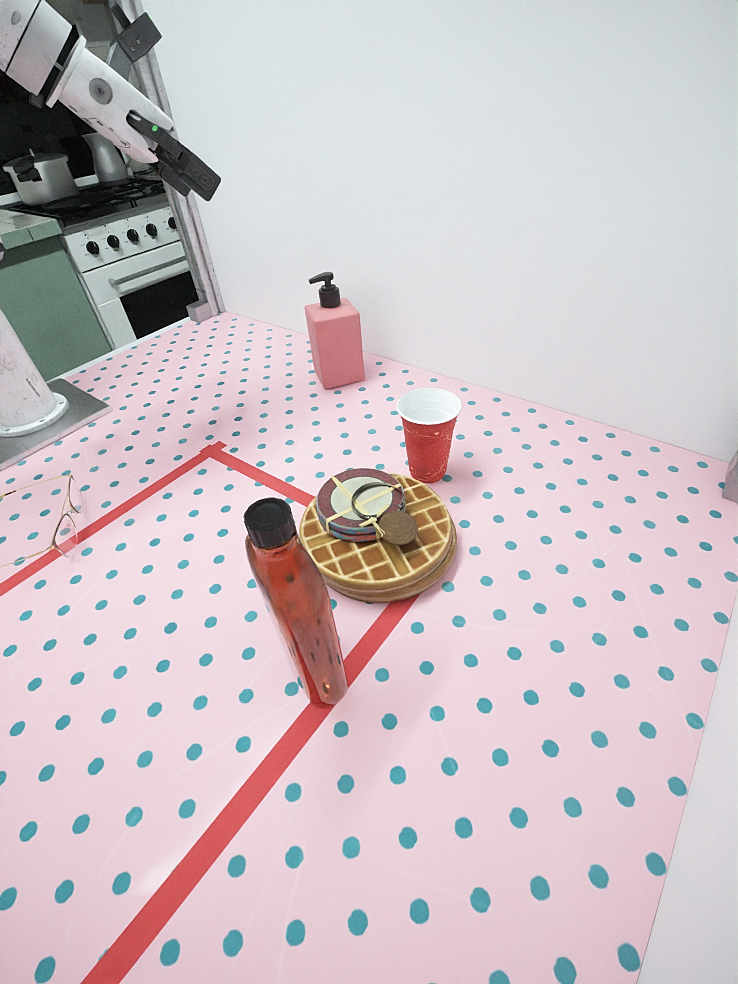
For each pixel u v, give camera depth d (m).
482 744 0.383
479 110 0.550
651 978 0.261
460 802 0.354
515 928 0.299
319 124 0.687
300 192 0.782
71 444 0.747
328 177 0.732
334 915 0.310
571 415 0.712
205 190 0.534
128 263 1.717
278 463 0.674
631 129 0.475
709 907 0.241
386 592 0.474
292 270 0.902
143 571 0.543
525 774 0.365
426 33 0.535
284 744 0.394
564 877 0.316
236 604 0.501
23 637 0.487
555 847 0.329
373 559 0.489
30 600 0.523
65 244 1.554
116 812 0.363
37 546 0.585
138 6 0.744
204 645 0.468
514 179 0.572
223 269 1.030
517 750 0.378
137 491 0.650
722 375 0.557
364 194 0.711
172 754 0.393
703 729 0.378
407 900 0.313
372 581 0.466
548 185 0.553
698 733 0.376
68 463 0.710
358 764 0.379
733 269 0.491
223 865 0.334
